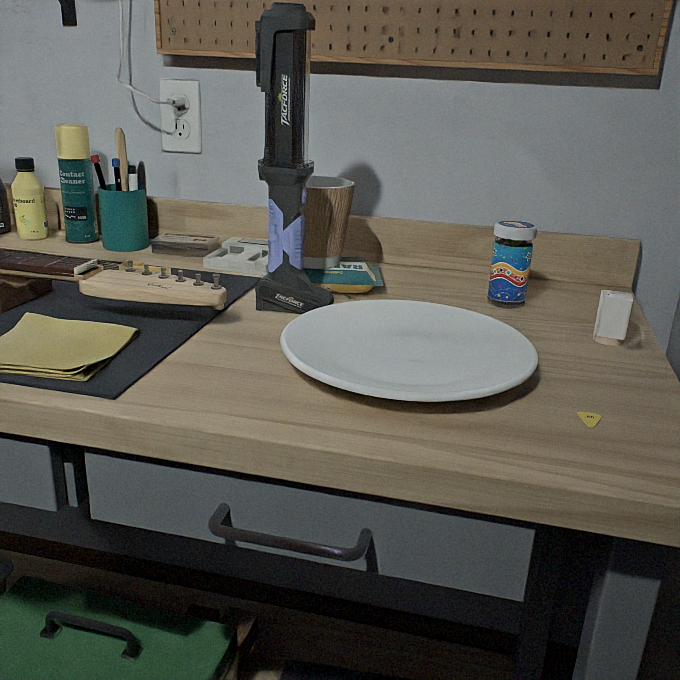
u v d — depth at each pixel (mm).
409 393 610
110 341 728
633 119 984
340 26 1007
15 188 1110
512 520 562
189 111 1123
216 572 1462
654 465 564
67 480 684
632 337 837
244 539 584
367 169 1095
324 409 631
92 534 1506
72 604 1144
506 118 1022
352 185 918
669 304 1061
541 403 661
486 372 687
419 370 700
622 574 601
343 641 1315
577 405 660
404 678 1215
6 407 630
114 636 1085
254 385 671
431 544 588
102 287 787
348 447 570
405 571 604
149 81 1126
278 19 745
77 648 1061
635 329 864
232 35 1047
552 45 953
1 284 805
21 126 1207
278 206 823
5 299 814
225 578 1447
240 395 650
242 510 622
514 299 911
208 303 781
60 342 725
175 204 1152
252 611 1376
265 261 1026
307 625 1348
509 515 549
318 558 621
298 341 723
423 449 572
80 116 1175
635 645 623
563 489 531
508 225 891
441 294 965
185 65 1104
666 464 566
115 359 705
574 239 1025
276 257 847
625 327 797
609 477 544
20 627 1095
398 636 1332
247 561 1432
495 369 690
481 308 916
